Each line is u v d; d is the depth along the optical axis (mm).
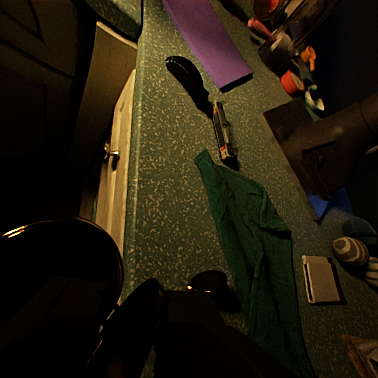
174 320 50
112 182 428
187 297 61
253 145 477
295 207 502
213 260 325
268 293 328
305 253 472
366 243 571
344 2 1005
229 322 308
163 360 50
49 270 71
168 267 280
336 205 645
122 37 403
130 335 58
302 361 361
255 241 351
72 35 430
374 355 426
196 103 396
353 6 1026
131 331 60
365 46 1181
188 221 319
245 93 524
